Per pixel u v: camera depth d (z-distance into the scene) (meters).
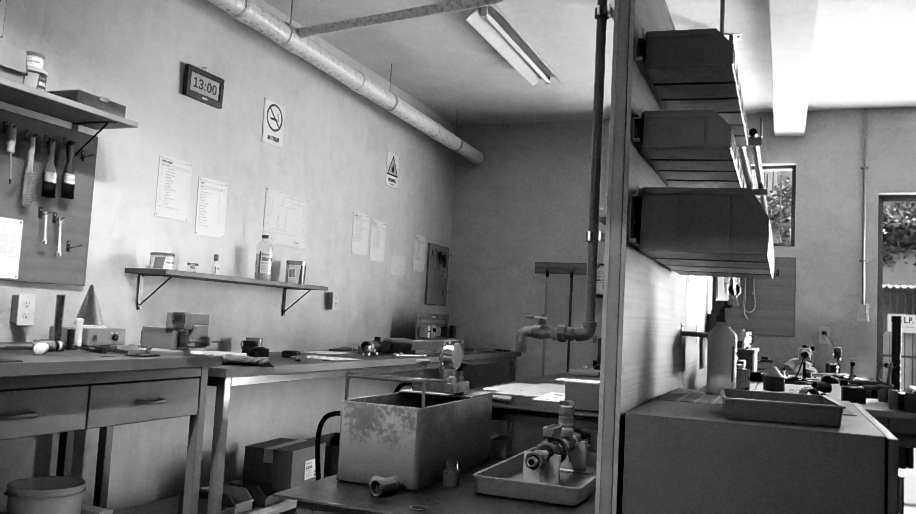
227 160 4.078
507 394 2.558
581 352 6.329
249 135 4.241
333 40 4.905
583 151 6.475
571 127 6.530
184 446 3.824
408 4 4.278
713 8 4.118
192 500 2.876
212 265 3.795
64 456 3.102
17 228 2.950
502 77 5.469
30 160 2.952
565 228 6.469
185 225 3.802
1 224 2.889
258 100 4.307
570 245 6.441
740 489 1.433
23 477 3.015
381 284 5.660
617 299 1.543
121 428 3.457
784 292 5.820
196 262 3.878
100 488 3.249
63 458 3.103
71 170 3.118
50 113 3.041
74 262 3.190
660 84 1.721
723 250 1.538
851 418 1.643
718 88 1.709
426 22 4.525
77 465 3.245
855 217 5.714
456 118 6.352
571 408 1.938
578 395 2.206
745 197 1.532
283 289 4.555
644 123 1.606
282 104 4.507
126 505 3.492
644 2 1.690
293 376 3.512
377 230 5.583
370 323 5.520
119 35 3.406
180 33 3.746
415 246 6.161
